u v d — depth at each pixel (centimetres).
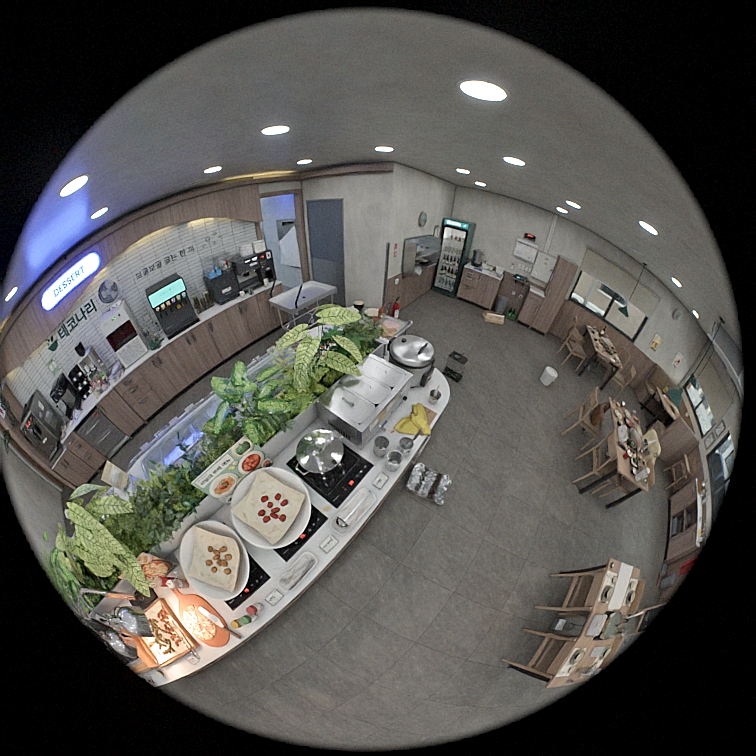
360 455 135.3
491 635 85.9
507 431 246.7
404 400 159.6
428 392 173.0
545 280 362.6
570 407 271.6
